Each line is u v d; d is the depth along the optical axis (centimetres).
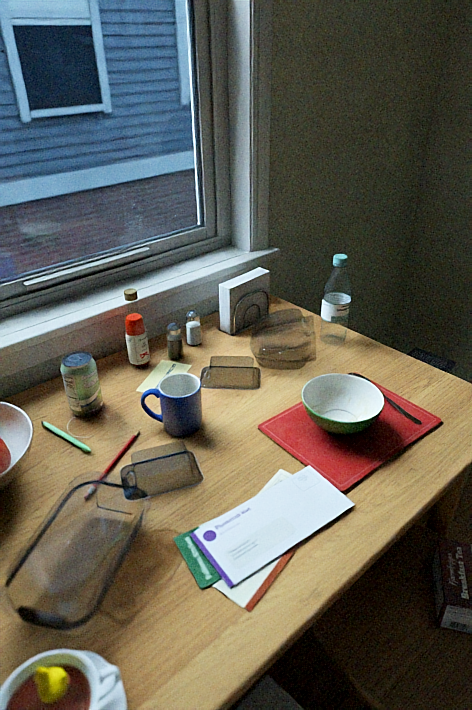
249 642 63.8
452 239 188.2
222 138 131.9
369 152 162.6
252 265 140.4
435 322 206.1
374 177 169.6
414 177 185.8
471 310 192.7
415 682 87.6
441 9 158.7
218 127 129.8
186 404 92.1
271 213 143.9
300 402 103.8
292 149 139.6
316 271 168.5
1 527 79.3
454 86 168.8
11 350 103.1
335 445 92.9
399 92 160.9
